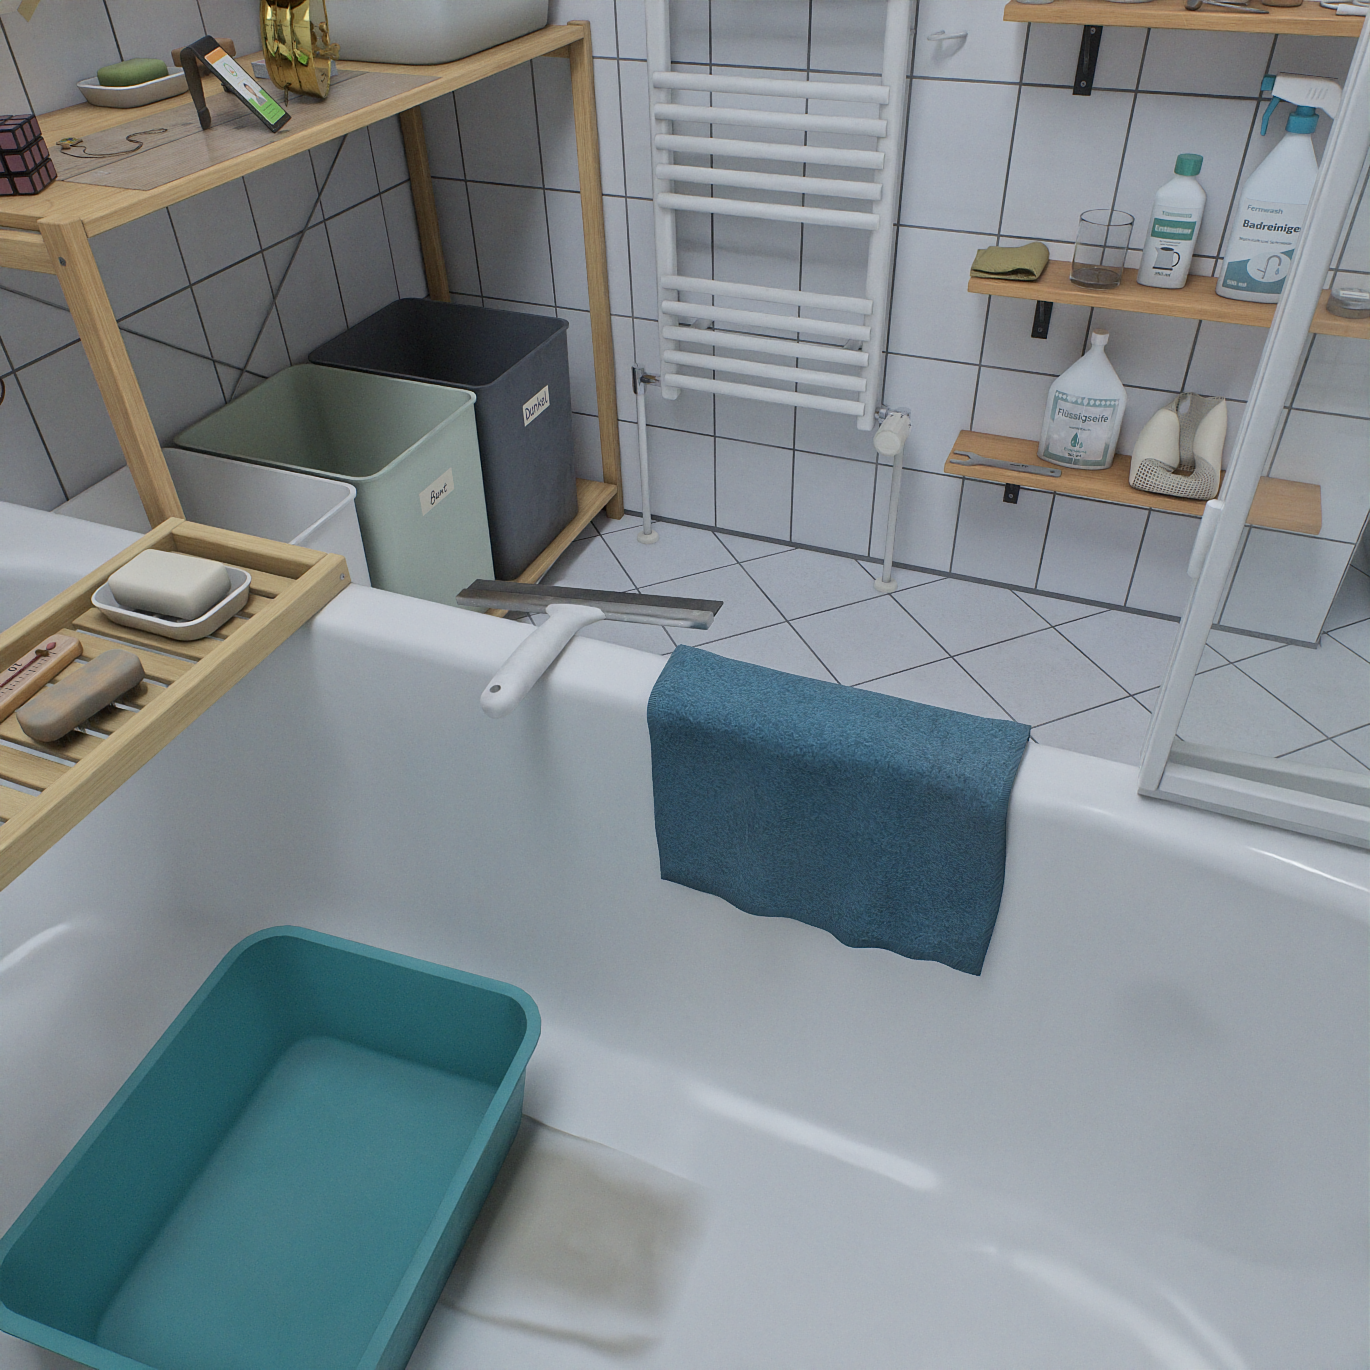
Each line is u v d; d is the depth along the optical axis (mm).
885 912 913
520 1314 948
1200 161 1480
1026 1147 989
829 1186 1025
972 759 831
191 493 1590
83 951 1235
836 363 1906
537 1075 1117
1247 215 1475
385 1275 971
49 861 1246
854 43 1607
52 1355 927
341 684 1031
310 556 1021
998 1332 928
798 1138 1056
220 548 1048
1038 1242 978
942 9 1542
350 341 1883
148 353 1542
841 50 1619
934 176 1672
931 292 1775
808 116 1598
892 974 964
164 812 1223
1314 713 1755
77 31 1342
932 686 1823
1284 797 761
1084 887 831
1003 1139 996
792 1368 912
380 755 1068
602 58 1752
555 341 1859
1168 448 1699
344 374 1752
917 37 1573
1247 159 1512
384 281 1973
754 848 926
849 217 1656
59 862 1249
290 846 1193
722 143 1663
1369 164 1465
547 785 1002
